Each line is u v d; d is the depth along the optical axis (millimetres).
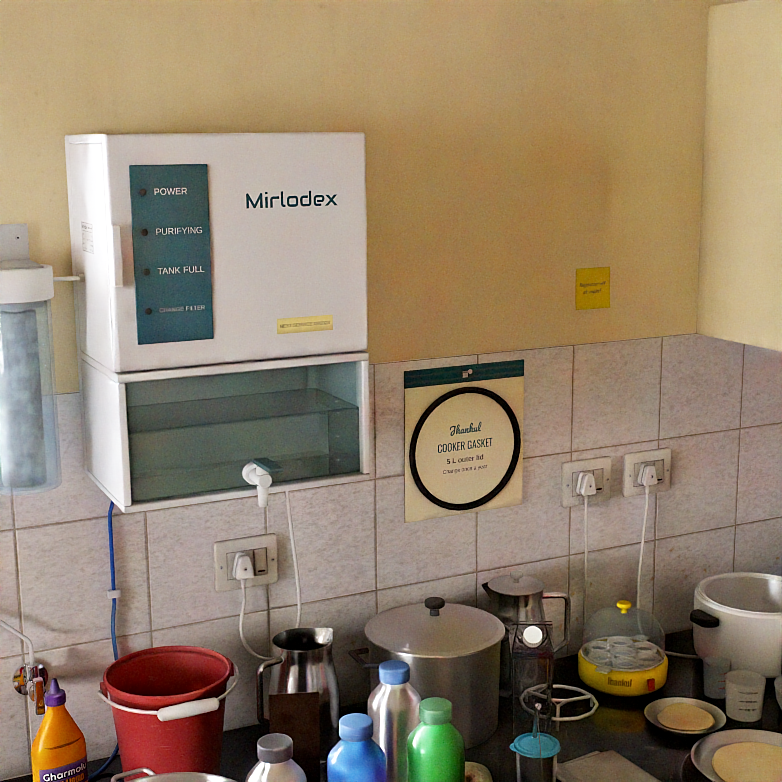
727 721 2116
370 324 2090
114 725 2008
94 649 1971
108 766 1983
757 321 2241
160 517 1981
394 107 2041
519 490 2267
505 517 2272
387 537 2170
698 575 2501
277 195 1715
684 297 2371
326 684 1971
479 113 2111
